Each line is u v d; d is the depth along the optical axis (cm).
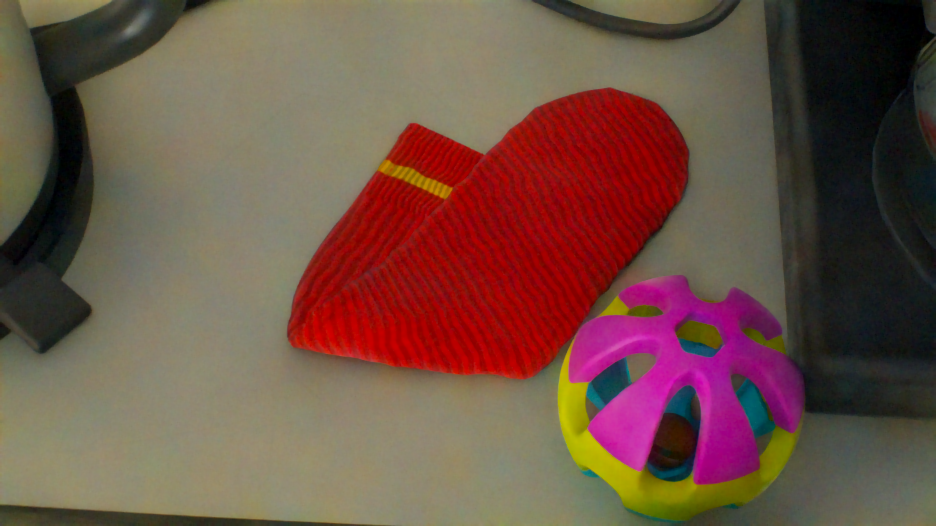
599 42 75.7
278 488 62.6
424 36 75.2
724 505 61.0
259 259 68.2
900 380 62.4
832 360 62.2
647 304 60.2
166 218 69.0
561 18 76.3
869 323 63.1
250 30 74.9
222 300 67.0
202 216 69.1
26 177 63.7
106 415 63.8
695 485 57.6
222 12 75.4
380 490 62.8
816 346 62.6
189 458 63.0
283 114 72.3
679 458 63.7
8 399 63.9
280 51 74.3
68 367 64.8
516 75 74.3
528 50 75.2
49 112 66.0
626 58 75.3
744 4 77.6
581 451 59.3
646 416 57.1
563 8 76.0
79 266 67.4
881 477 64.3
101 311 66.3
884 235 65.4
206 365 65.3
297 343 64.9
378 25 75.4
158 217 69.0
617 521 62.7
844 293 63.8
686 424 62.8
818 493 63.8
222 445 63.4
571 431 59.7
